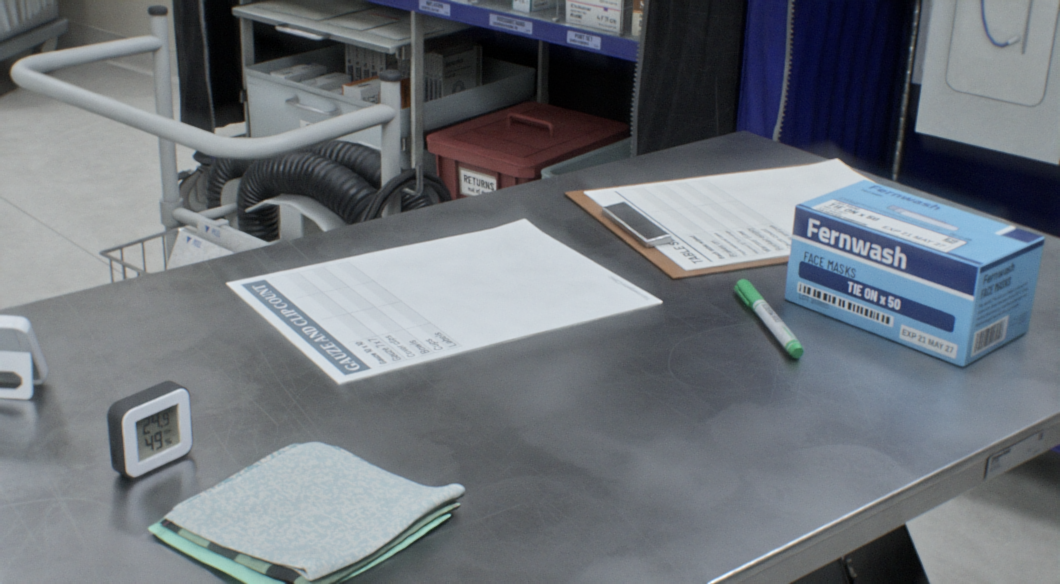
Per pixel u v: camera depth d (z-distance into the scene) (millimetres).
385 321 1175
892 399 1082
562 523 915
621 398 1070
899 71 3149
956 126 2504
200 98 3578
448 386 1079
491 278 1262
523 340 1155
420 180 1637
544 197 1457
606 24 2844
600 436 1018
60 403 1037
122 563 861
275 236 1972
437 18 3454
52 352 1110
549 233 1368
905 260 1146
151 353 1113
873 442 1022
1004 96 2432
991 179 3092
